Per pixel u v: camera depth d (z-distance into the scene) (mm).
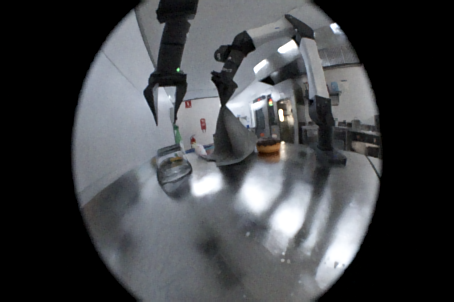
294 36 111
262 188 131
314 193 77
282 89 1581
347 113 538
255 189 133
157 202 124
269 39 162
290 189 107
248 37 168
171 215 98
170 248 52
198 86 3128
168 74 112
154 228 70
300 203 77
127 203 101
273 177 151
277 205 90
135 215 80
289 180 127
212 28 827
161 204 120
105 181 63
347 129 473
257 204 103
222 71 256
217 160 319
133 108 222
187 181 201
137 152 256
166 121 822
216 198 131
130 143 209
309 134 1346
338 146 960
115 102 101
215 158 344
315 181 95
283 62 1168
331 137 131
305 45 89
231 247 58
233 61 231
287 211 76
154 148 453
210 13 480
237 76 2923
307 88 1283
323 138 153
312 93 150
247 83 3586
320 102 130
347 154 90
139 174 190
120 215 62
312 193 79
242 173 196
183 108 2391
